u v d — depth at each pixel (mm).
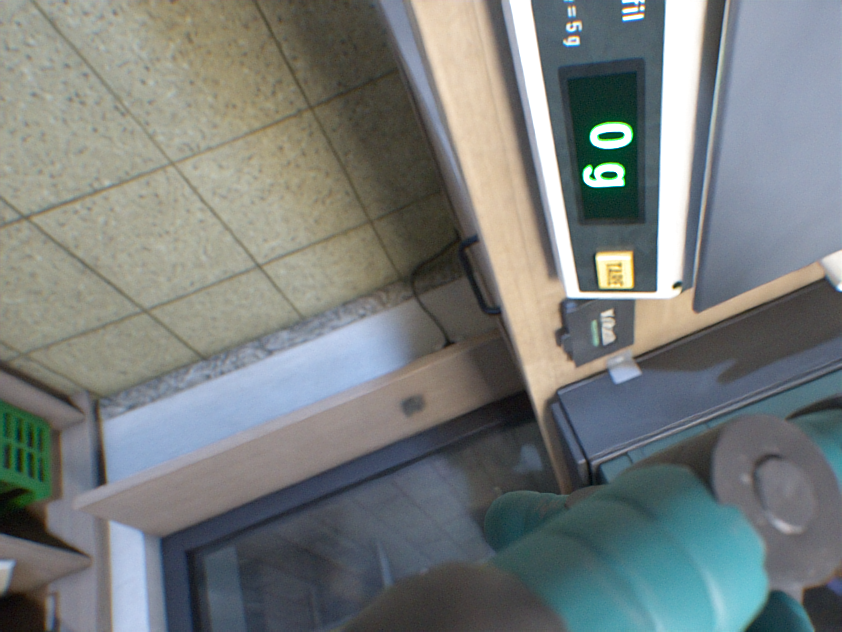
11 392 1539
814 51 317
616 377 694
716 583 52
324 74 1242
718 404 660
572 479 873
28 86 1127
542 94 348
